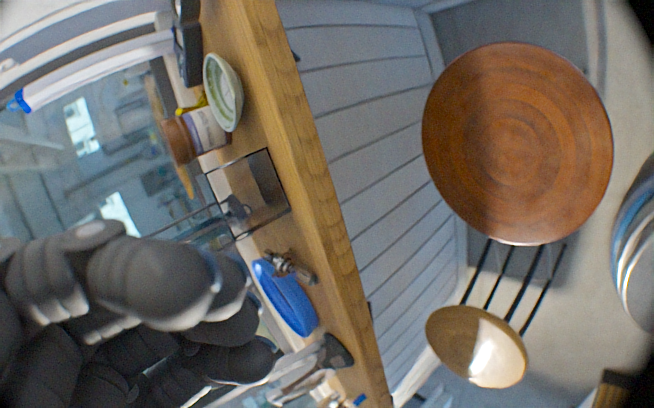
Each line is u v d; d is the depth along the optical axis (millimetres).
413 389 1218
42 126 4093
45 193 3578
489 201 369
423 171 905
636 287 353
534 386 1059
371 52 695
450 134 380
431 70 891
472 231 1193
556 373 898
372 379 387
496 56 259
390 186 802
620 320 541
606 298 613
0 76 198
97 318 52
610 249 534
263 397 3275
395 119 783
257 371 79
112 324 55
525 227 325
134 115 5247
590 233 656
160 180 6393
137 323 62
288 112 238
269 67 220
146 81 1720
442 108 369
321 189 271
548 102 230
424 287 1030
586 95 180
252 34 206
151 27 390
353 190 712
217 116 309
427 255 1000
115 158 5629
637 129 381
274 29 216
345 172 688
